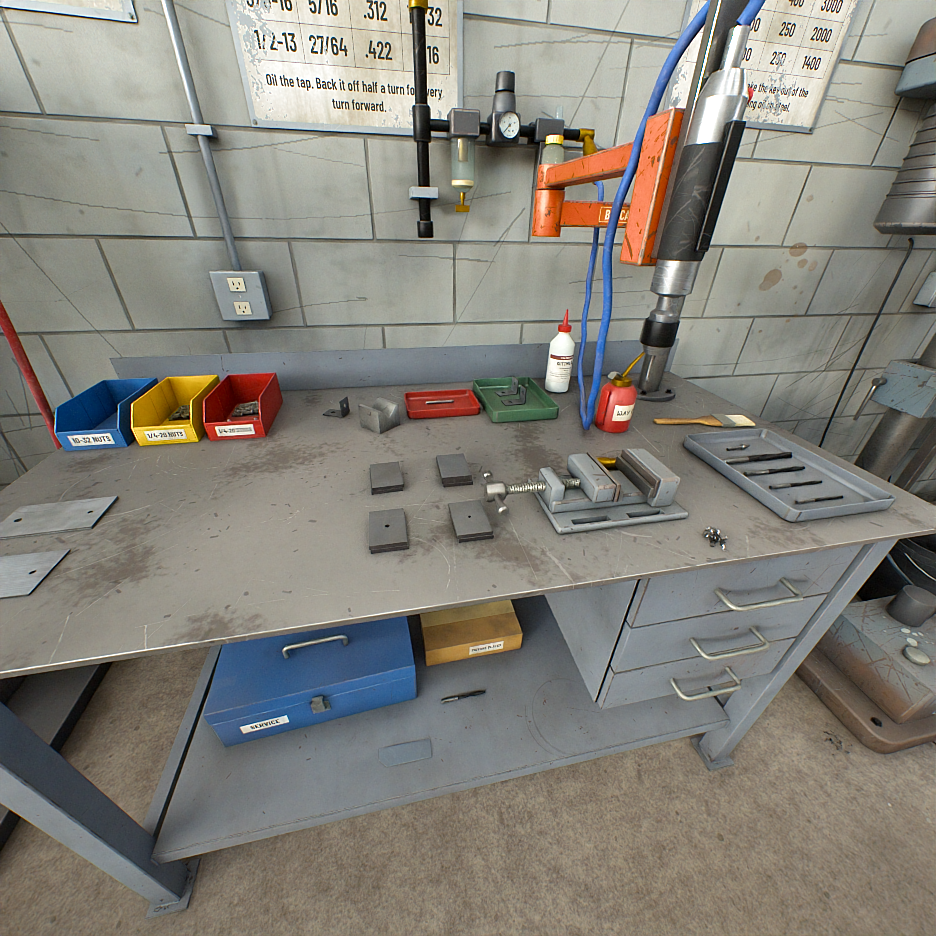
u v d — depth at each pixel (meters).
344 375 1.045
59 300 0.926
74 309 0.940
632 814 1.000
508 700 1.038
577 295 1.164
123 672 1.285
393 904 0.860
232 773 0.890
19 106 0.759
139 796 1.011
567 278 1.132
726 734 1.029
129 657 0.409
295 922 0.835
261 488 0.658
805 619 0.774
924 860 0.938
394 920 0.840
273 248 0.957
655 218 0.468
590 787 1.047
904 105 1.074
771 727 1.182
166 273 0.940
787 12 0.916
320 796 0.857
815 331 1.399
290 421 0.879
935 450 1.603
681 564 0.529
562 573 0.511
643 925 0.842
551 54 0.875
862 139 1.097
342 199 0.934
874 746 1.123
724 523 0.604
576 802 1.019
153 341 1.007
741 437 0.839
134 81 0.772
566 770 1.078
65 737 1.111
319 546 0.544
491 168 0.961
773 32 0.930
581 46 0.878
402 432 0.844
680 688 0.822
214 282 0.922
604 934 0.830
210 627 0.433
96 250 0.892
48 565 0.501
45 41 0.725
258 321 1.032
